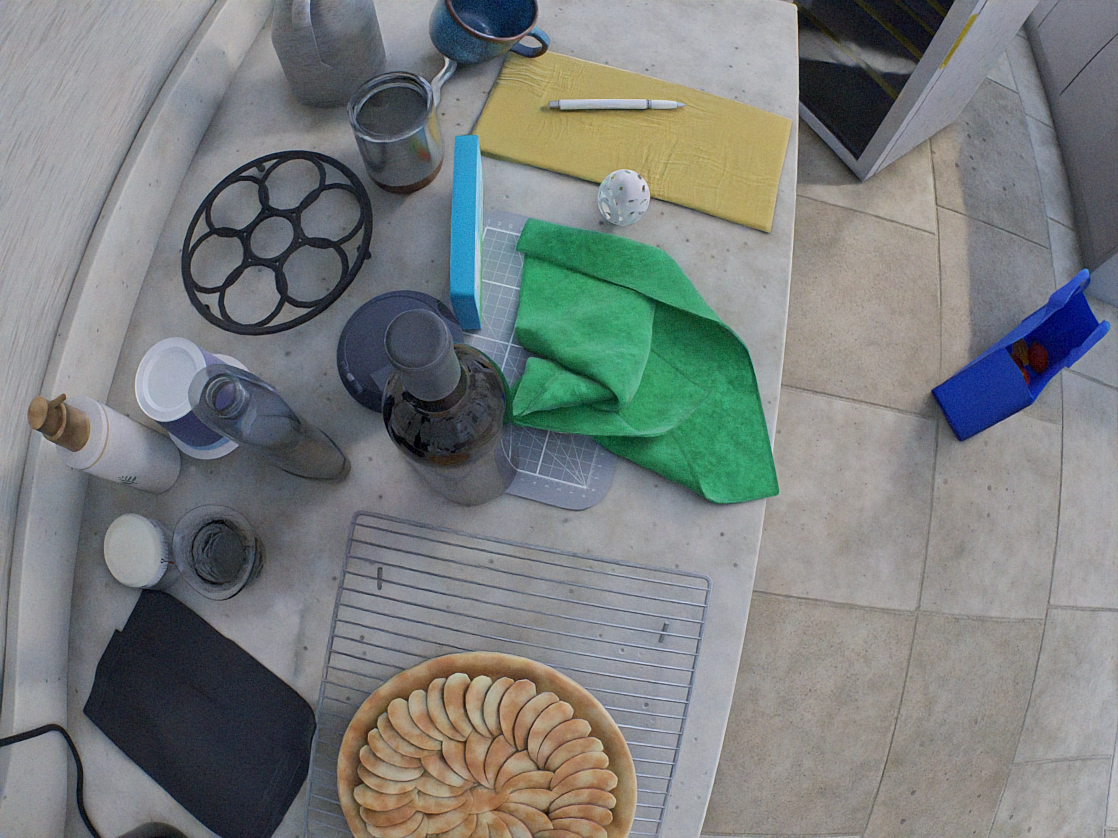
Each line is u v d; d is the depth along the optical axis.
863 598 1.509
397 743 0.539
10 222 0.436
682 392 0.646
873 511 1.552
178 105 0.629
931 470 1.576
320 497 0.625
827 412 1.598
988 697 1.455
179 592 0.601
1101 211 1.516
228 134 0.706
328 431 0.638
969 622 1.498
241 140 0.704
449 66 0.714
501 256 0.674
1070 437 1.602
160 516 0.616
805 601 1.510
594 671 0.581
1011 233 1.732
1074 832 1.356
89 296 0.570
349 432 0.638
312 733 0.557
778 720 1.449
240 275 0.648
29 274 0.486
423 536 0.620
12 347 0.482
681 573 0.600
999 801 1.390
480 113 0.712
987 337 1.654
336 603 0.587
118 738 0.557
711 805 1.405
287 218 0.660
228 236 0.656
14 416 0.500
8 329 0.470
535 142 0.701
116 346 0.638
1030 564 1.528
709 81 0.730
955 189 1.747
